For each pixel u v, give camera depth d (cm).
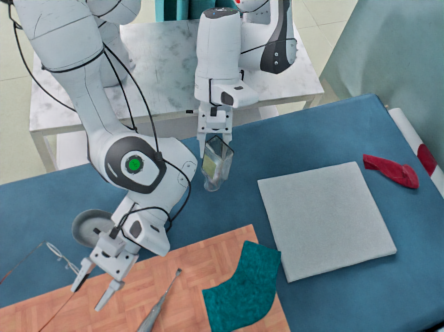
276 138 122.6
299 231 105.6
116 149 72.3
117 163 71.5
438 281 104.0
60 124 121.3
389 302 99.2
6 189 102.0
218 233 103.1
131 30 148.0
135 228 71.5
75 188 104.6
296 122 127.2
